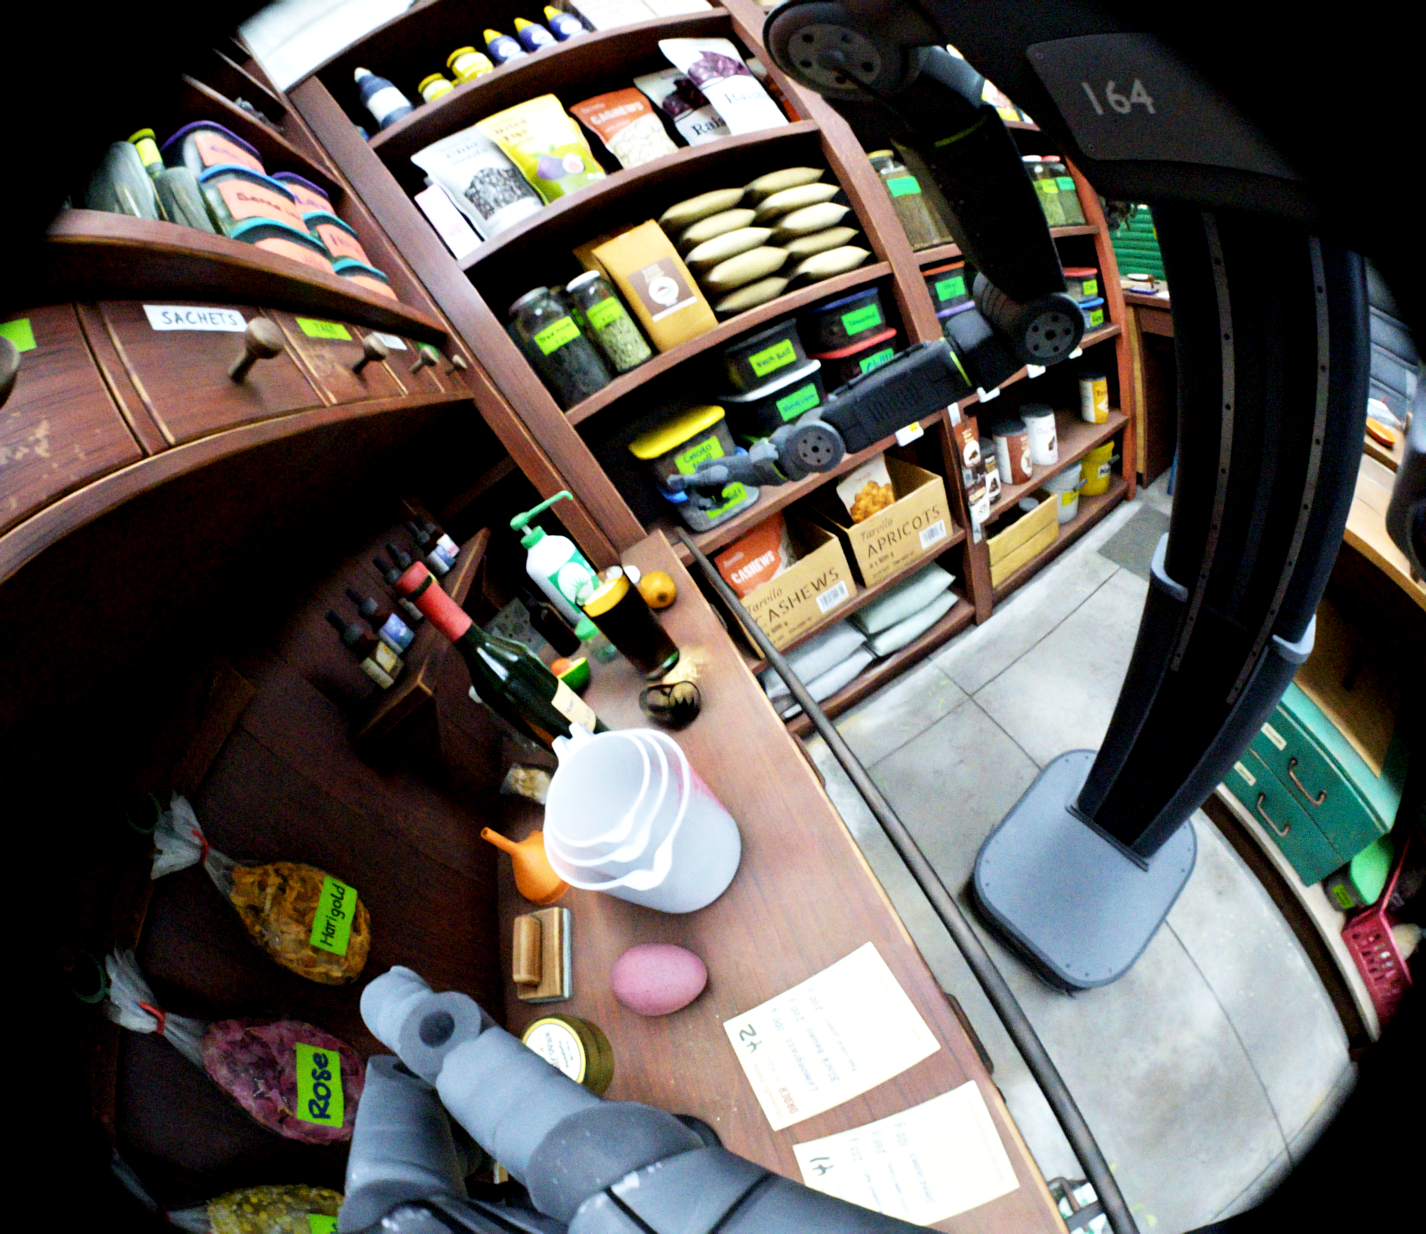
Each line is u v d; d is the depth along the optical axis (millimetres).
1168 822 438
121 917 70
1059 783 754
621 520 895
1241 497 174
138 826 111
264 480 169
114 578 67
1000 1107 137
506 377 671
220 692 230
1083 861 624
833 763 1373
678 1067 249
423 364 377
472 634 399
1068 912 581
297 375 169
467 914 390
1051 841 691
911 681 1423
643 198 629
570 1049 262
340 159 267
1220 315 97
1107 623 1119
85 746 81
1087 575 1269
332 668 399
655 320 707
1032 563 1332
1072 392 1289
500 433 670
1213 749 313
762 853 354
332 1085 111
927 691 1365
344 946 191
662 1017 285
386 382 300
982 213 175
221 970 127
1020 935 610
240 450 115
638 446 979
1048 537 1304
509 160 449
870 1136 160
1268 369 86
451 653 660
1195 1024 324
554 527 1153
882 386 394
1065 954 532
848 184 569
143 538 77
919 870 288
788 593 1135
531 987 328
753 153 549
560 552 709
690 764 459
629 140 517
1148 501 1263
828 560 1117
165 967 87
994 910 672
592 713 508
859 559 1143
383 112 236
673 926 342
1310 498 99
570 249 750
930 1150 135
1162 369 956
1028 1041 163
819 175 574
